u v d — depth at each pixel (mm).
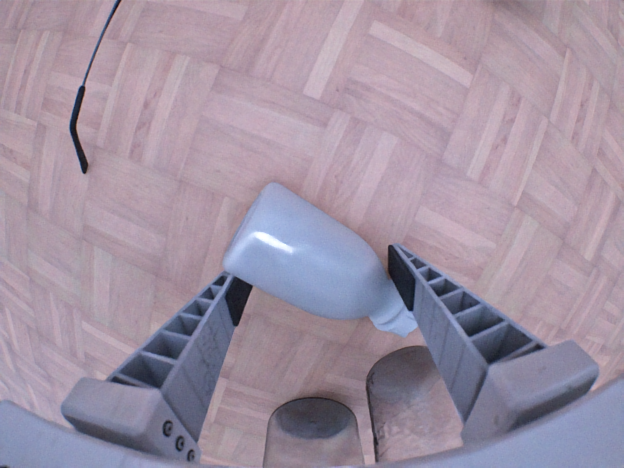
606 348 168
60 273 127
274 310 135
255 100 107
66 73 95
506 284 136
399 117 111
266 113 109
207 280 129
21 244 120
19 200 112
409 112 110
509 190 121
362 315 115
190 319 75
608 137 112
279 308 135
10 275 127
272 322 137
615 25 87
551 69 102
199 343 66
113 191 115
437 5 95
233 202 119
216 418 160
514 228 127
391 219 123
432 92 107
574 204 124
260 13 96
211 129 110
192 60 100
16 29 79
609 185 121
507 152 115
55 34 87
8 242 120
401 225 124
